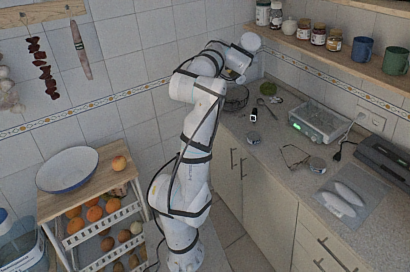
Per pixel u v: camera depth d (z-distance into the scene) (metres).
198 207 0.859
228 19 1.676
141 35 1.402
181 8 1.473
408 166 1.138
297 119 1.472
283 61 1.799
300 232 1.223
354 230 0.982
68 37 1.213
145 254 1.666
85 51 1.276
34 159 1.325
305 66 1.640
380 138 1.293
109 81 1.395
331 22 1.392
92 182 1.274
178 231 0.949
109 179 1.286
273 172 1.232
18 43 1.117
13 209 1.359
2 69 1.060
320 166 1.208
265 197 1.414
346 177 1.187
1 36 1.078
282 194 1.260
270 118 1.579
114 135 1.525
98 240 1.540
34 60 1.171
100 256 1.464
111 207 1.369
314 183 1.167
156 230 1.212
